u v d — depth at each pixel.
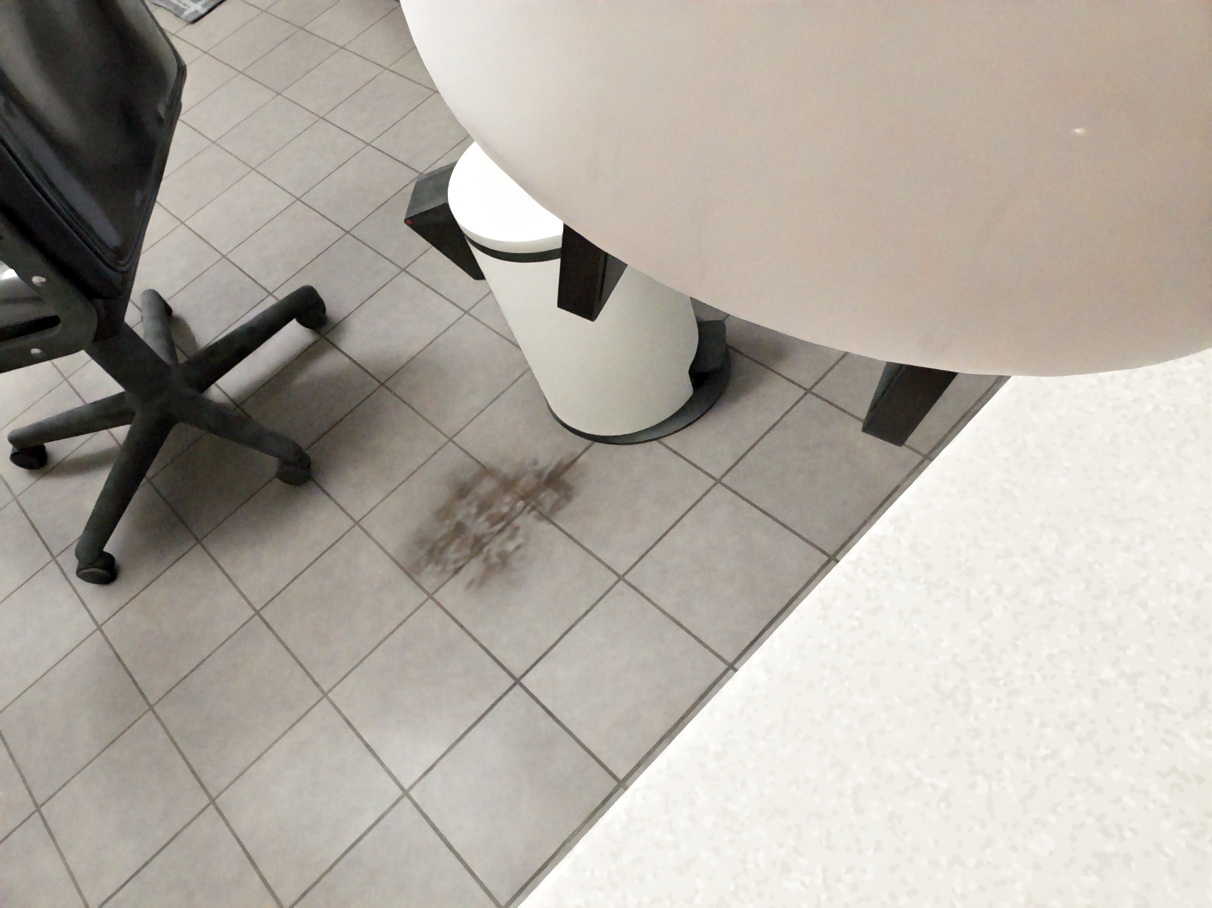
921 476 0.266
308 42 2.378
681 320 1.312
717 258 0.060
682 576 1.275
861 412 1.346
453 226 1.208
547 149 0.061
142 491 1.636
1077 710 0.221
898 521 0.259
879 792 0.222
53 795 1.340
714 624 1.225
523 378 1.552
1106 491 0.248
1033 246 0.050
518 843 1.134
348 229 1.901
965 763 0.221
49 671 1.468
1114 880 0.200
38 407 1.841
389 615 1.362
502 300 1.237
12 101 0.968
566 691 1.226
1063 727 0.220
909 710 0.231
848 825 0.220
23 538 1.648
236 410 1.689
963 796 0.217
